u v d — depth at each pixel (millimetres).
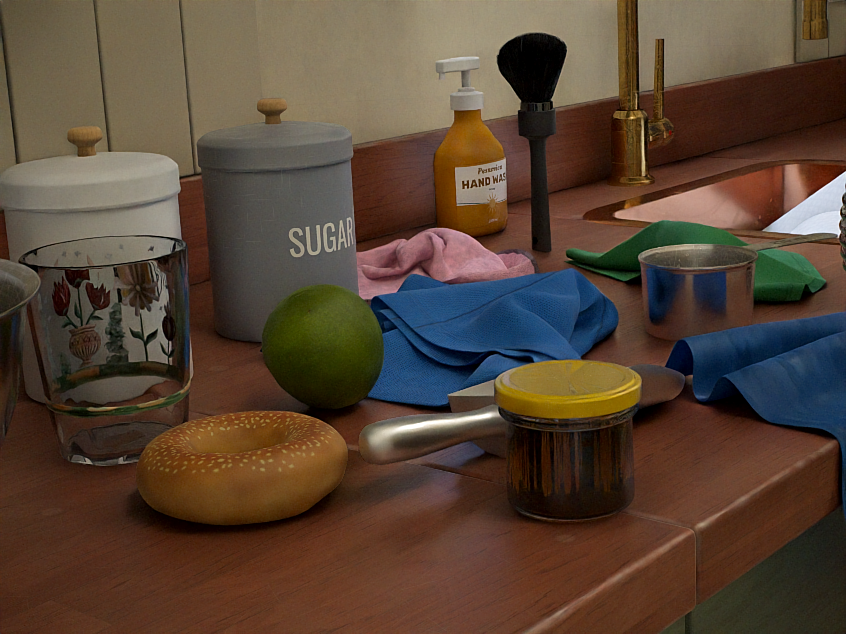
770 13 1985
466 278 1165
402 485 737
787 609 828
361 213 1380
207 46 1223
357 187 1372
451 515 694
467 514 695
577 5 1642
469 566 635
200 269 1236
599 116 1665
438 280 1182
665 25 1786
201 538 682
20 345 638
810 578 847
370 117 1404
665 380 802
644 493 710
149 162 897
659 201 1536
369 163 1381
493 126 1518
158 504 693
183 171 1219
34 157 1107
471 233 1369
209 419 751
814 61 2061
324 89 1352
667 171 1727
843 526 875
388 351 939
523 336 924
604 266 1200
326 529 685
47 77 1107
